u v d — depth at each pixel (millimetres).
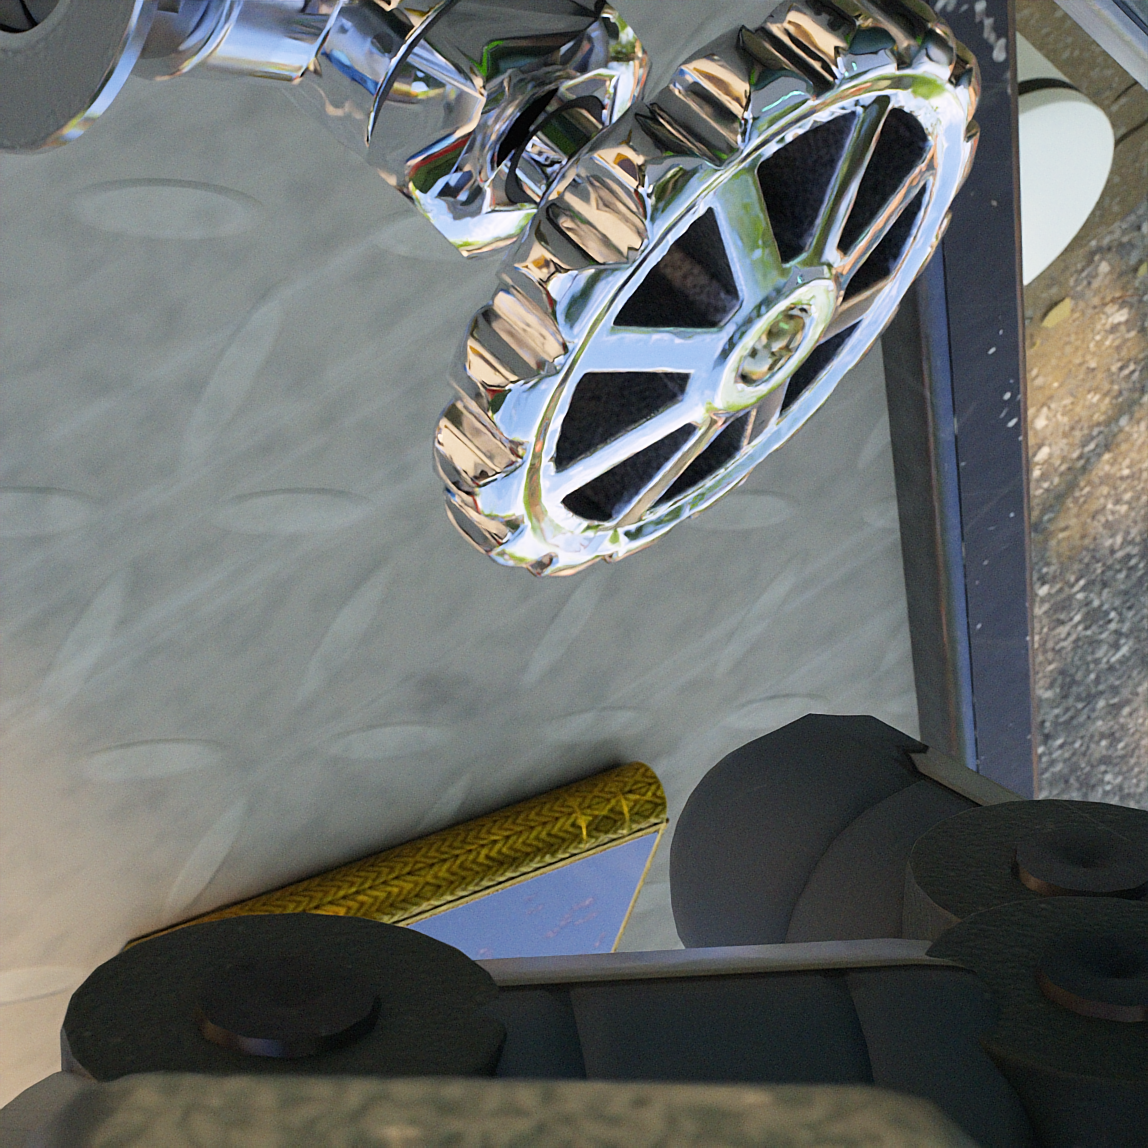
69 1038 100
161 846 439
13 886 424
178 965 104
